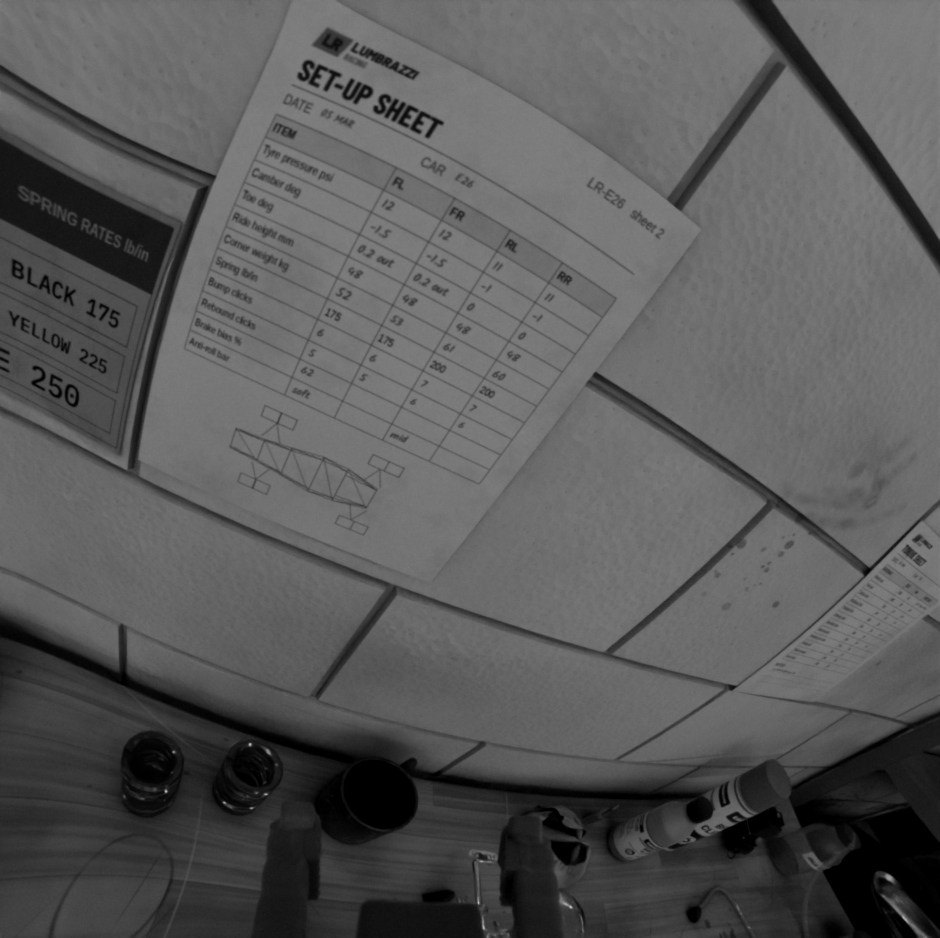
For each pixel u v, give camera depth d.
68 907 0.285
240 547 0.326
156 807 0.332
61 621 0.382
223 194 0.196
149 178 0.186
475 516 0.316
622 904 0.501
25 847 0.293
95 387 0.246
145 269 0.211
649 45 0.166
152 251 0.206
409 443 0.283
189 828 0.355
